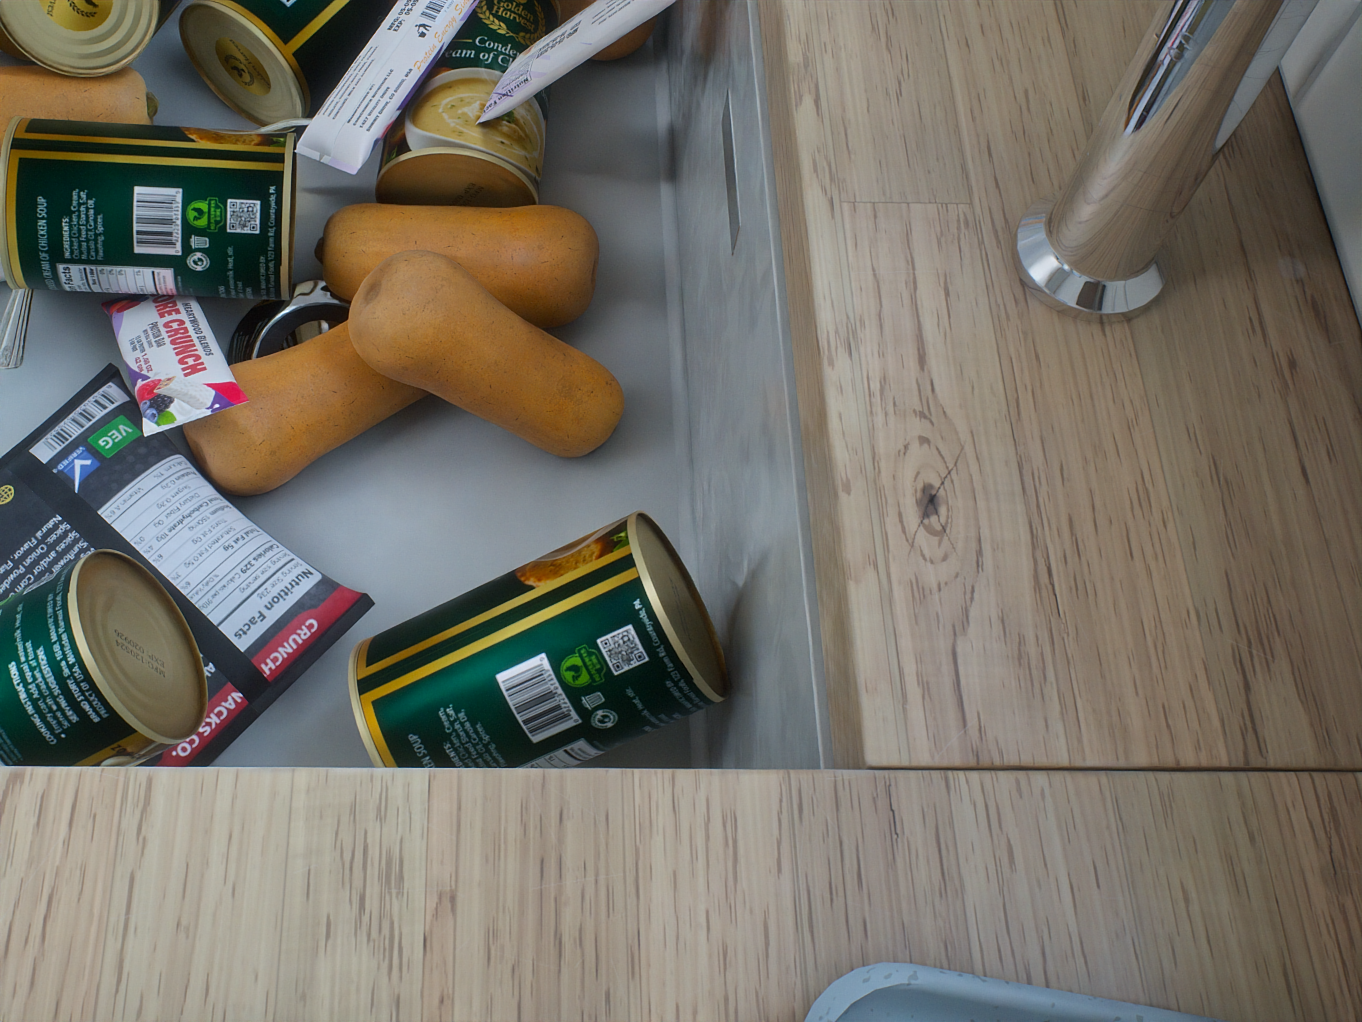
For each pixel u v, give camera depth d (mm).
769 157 560
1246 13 376
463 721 580
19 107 760
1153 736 414
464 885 389
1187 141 416
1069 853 398
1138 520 446
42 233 689
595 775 404
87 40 752
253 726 662
